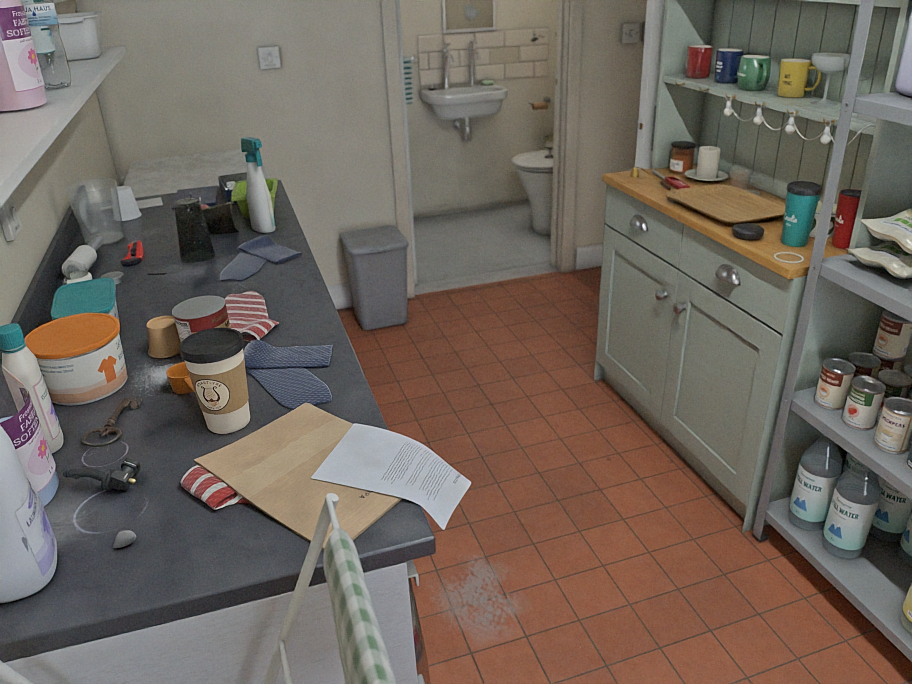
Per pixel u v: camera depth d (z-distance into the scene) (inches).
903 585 70.19
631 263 98.63
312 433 43.18
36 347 46.01
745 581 77.71
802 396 73.88
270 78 119.73
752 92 82.47
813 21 77.96
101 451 42.69
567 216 148.67
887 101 57.83
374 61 123.80
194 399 47.55
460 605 76.31
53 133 38.41
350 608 24.22
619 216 98.83
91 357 46.26
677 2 91.21
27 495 31.90
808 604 74.54
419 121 179.30
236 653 34.87
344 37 120.54
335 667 37.48
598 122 142.19
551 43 180.99
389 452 41.48
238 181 83.89
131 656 32.92
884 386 67.21
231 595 33.17
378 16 120.75
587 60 135.78
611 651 70.53
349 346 53.38
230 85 118.24
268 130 123.32
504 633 72.93
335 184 131.18
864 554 74.11
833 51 76.18
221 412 42.98
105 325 48.53
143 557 34.86
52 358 45.10
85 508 38.16
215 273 66.86
